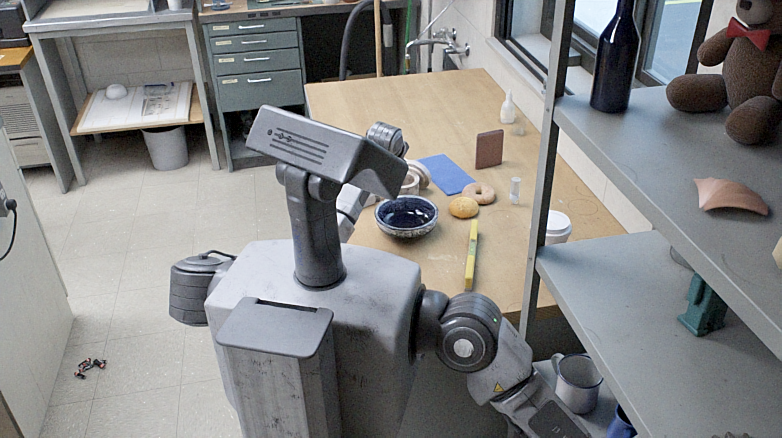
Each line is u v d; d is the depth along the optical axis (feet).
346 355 3.035
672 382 3.115
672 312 3.520
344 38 9.846
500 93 7.717
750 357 3.239
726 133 3.103
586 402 4.163
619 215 5.443
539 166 3.695
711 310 3.263
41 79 11.198
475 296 3.326
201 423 7.455
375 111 7.360
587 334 3.393
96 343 8.554
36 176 12.251
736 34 2.997
